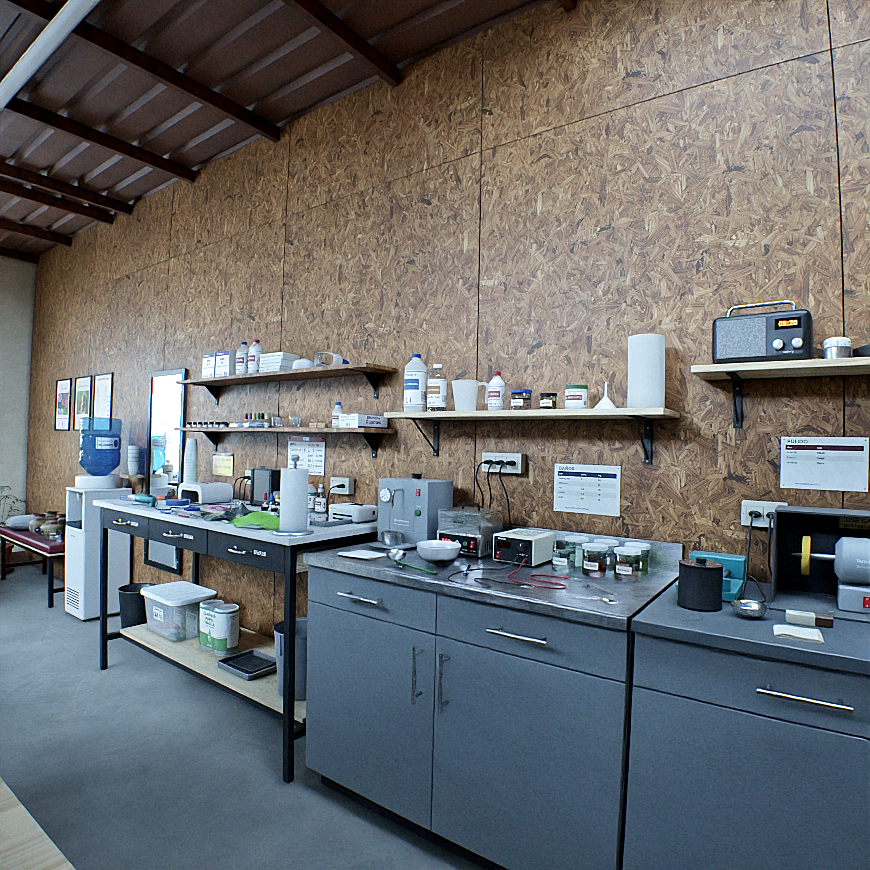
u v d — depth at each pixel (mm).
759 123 1638
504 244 2159
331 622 1838
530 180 2099
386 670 1694
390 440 2468
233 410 3162
